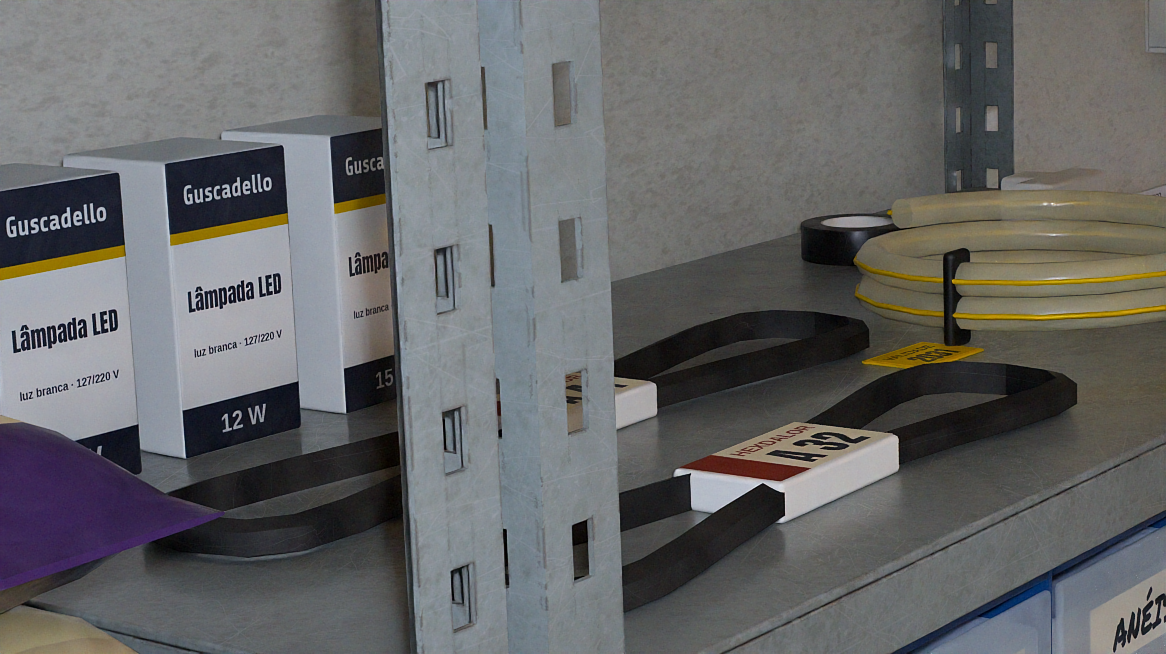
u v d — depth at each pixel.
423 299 0.599
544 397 0.639
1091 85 1.753
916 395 1.012
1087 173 1.424
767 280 1.296
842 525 0.833
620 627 0.673
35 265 0.893
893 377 0.995
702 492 0.853
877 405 0.981
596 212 0.649
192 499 0.868
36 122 1.024
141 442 0.975
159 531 0.580
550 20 0.628
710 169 1.400
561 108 1.291
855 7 1.503
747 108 1.423
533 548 0.647
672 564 0.757
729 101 1.409
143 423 0.973
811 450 0.876
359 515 0.836
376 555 0.820
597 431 0.658
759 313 1.140
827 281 1.285
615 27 1.321
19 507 0.573
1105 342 1.107
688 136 1.381
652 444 0.955
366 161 1.022
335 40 1.157
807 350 1.064
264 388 0.987
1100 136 1.770
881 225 1.337
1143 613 1.039
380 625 0.746
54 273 0.900
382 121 0.629
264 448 0.974
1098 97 1.762
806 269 1.323
